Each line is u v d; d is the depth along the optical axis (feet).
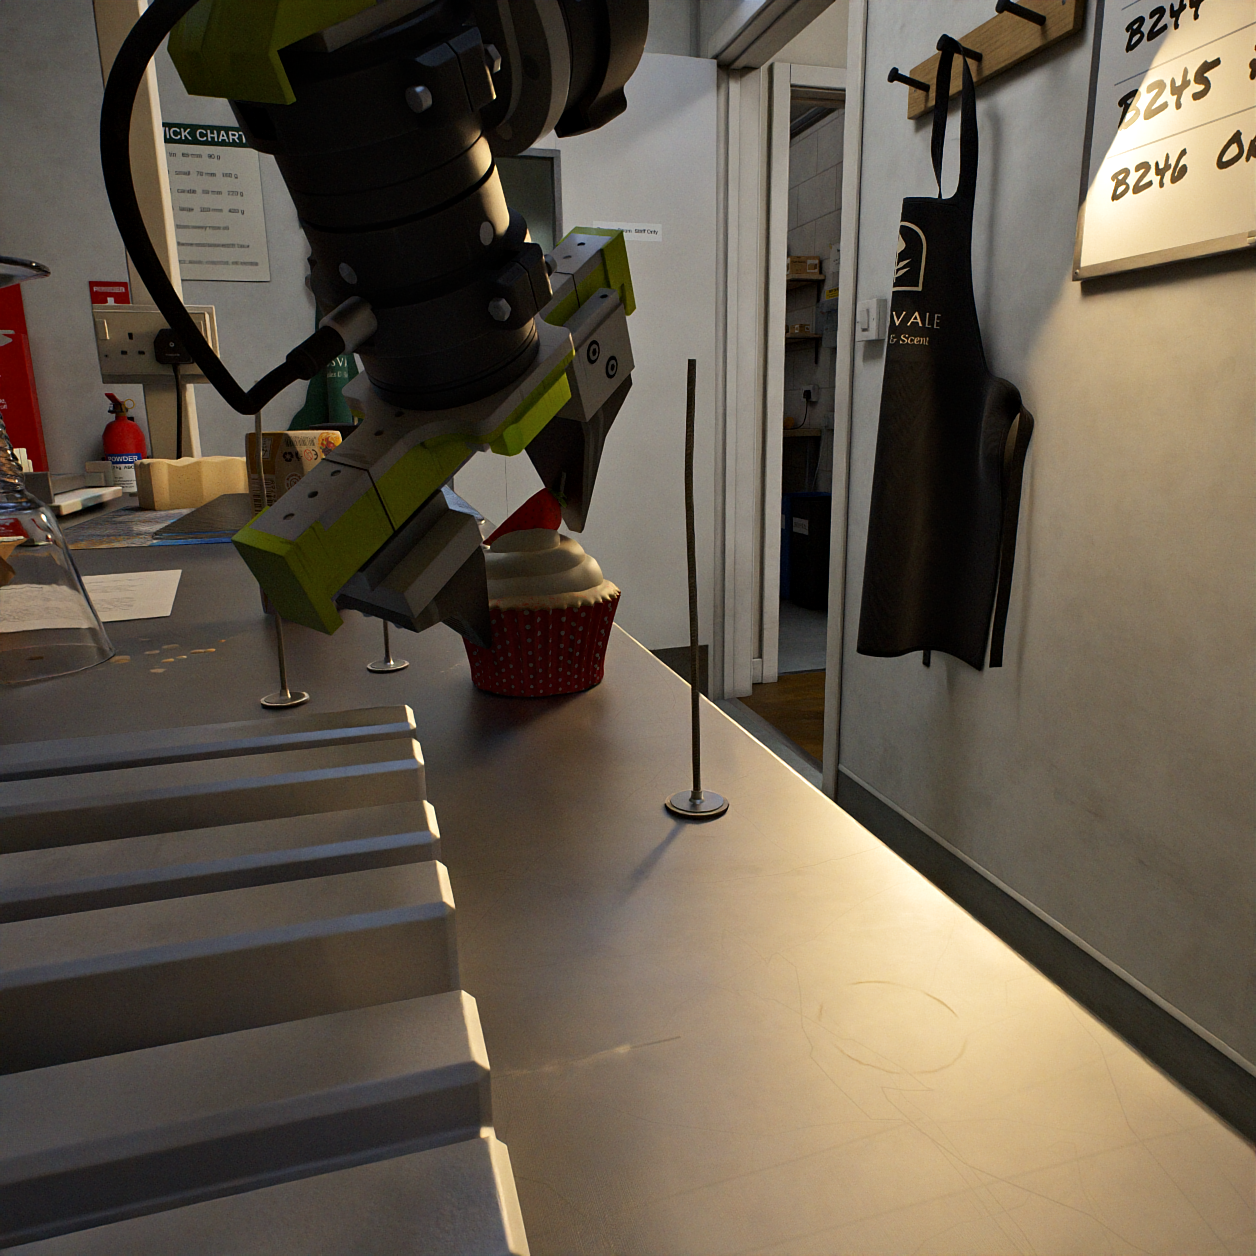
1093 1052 0.518
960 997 0.568
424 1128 0.319
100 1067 0.324
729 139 9.478
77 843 0.558
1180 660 4.409
